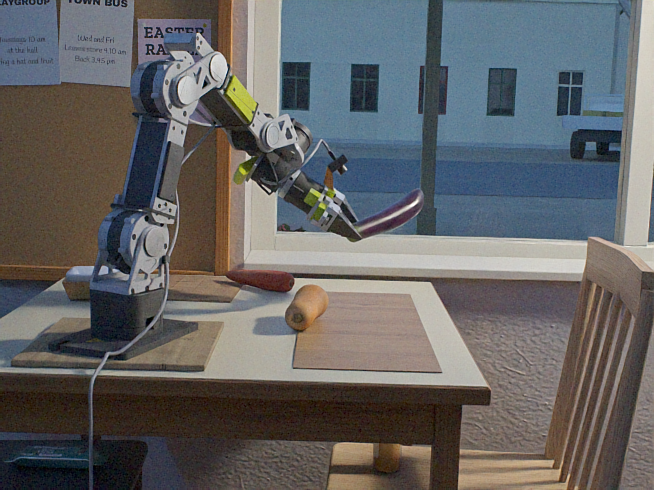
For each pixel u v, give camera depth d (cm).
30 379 124.7
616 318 157.4
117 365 127.5
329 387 124.6
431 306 174.0
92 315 137.0
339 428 129.6
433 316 165.7
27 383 124.8
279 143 162.3
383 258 210.1
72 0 192.9
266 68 211.7
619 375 205.0
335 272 200.0
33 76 195.1
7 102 196.1
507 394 205.8
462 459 178.4
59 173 198.2
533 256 217.5
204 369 127.7
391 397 124.8
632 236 216.9
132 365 127.5
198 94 142.6
